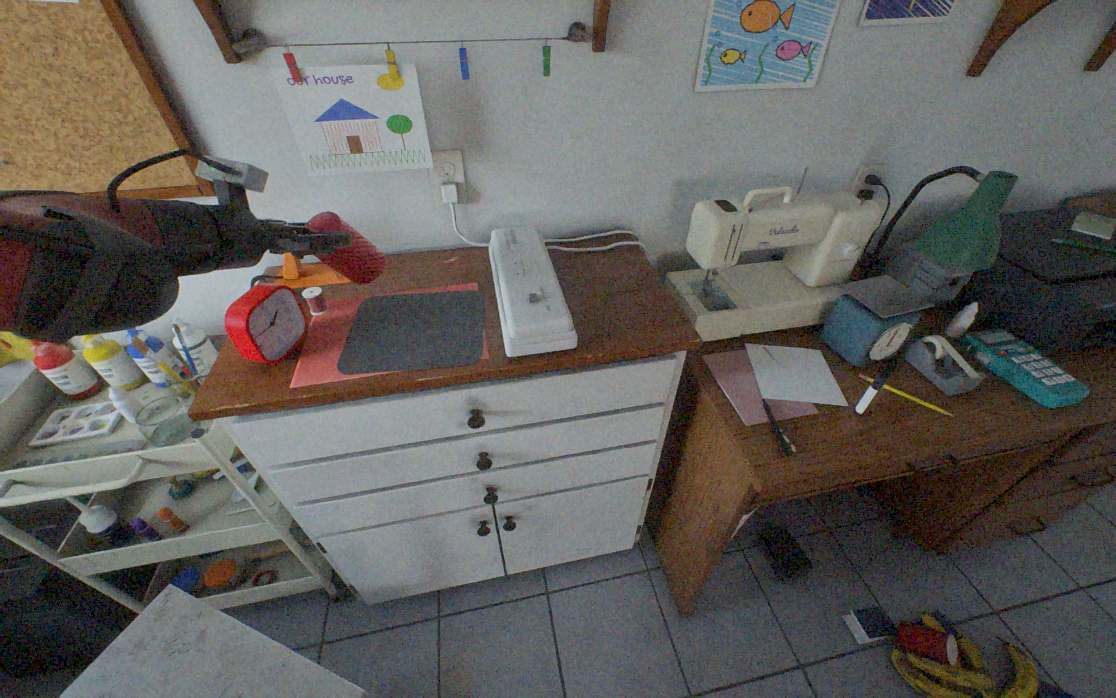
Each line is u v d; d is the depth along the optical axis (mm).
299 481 812
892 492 1403
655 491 1310
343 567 1040
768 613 1255
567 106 891
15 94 702
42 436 867
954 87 1038
